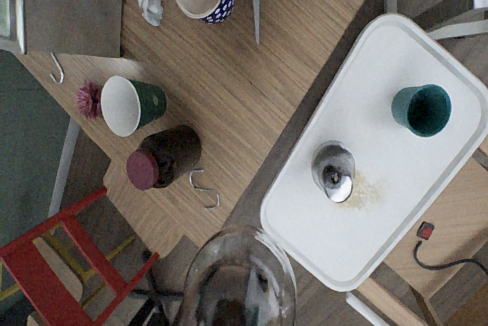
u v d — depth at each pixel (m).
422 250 0.616
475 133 0.361
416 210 0.410
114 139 0.558
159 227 0.966
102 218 1.692
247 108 0.455
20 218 1.478
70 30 0.367
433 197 0.392
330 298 1.340
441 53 0.343
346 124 0.417
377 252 0.452
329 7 0.379
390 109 0.392
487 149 0.374
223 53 0.443
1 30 0.298
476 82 0.337
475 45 0.894
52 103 1.260
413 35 0.353
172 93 0.490
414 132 0.324
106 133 0.561
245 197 1.336
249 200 1.334
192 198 0.535
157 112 0.464
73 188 1.709
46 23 0.327
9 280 1.681
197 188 0.520
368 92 0.395
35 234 0.726
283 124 0.443
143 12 0.466
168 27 0.459
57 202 1.748
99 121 0.559
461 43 0.907
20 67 1.000
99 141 0.573
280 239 0.494
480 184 0.542
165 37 0.466
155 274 1.672
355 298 0.491
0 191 1.234
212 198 0.521
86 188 1.669
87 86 0.526
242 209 1.359
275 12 0.402
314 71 0.408
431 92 0.332
